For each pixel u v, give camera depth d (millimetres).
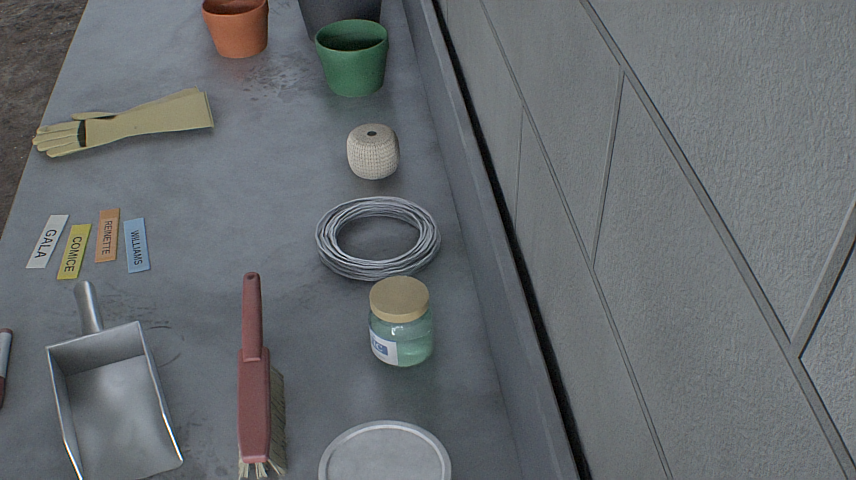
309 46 1622
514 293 895
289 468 944
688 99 436
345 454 842
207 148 1387
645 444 578
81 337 1005
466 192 1116
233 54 1590
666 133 474
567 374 797
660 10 455
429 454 841
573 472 735
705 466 468
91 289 1071
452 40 1295
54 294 1148
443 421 988
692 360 475
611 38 546
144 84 1541
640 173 527
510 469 938
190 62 1593
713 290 435
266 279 1164
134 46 1649
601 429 693
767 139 355
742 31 363
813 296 332
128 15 1751
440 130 1329
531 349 839
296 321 1107
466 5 1118
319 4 1533
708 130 416
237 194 1298
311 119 1439
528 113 829
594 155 623
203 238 1227
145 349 995
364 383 1031
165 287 1155
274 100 1486
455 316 1108
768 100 349
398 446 848
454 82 1194
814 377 337
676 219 476
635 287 565
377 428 865
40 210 1282
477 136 1170
